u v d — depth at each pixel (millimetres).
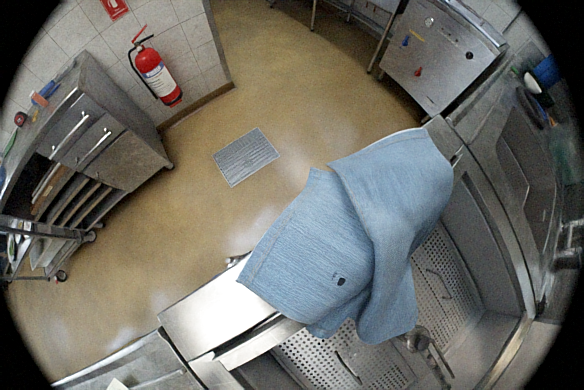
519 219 272
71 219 782
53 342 752
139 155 845
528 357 144
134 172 909
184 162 1230
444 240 425
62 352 745
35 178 536
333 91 1404
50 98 360
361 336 285
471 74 717
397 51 1069
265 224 1139
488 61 569
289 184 1202
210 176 1207
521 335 193
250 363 267
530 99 402
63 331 819
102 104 510
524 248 254
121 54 619
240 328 230
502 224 271
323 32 1642
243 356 217
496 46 488
